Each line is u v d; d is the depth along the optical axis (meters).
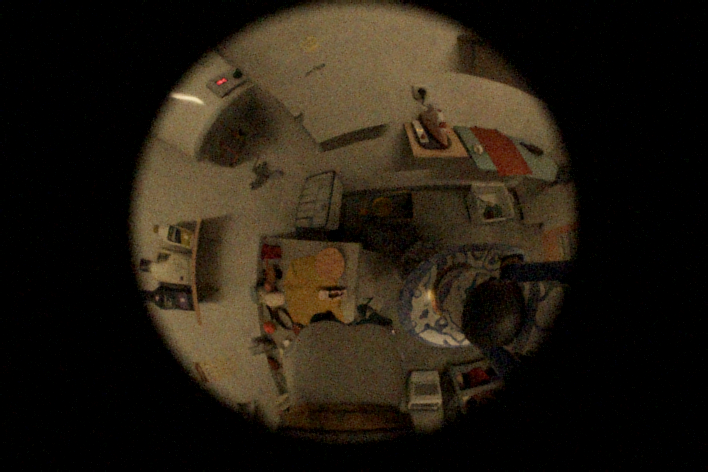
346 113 0.449
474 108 0.284
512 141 0.232
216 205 0.405
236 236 0.531
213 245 0.379
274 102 0.416
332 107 0.414
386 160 0.966
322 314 0.070
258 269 0.637
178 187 0.165
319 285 0.478
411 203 1.116
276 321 0.473
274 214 0.821
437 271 0.264
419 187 1.269
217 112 0.122
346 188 1.494
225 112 0.149
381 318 0.120
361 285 0.557
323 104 0.394
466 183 1.000
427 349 0.728
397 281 1.142
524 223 0.563
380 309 1.109
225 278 0.413
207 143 0.170
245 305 0.483
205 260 0.316
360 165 1.067
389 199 1.270
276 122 0.571
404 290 0.292
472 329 0.070
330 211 0.932
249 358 0.298
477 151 0.353
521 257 0.140
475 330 0.064
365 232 1.425
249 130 0.514
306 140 0.780
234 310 0.396
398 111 0.512
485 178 0.804
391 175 1.163
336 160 1.017
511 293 0.050
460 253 0.251
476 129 0.369
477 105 0.255
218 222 0.420
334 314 0.417
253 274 0.606
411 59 0.183
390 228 1.328
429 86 0.297
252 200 0.644
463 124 0.430
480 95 0.187
